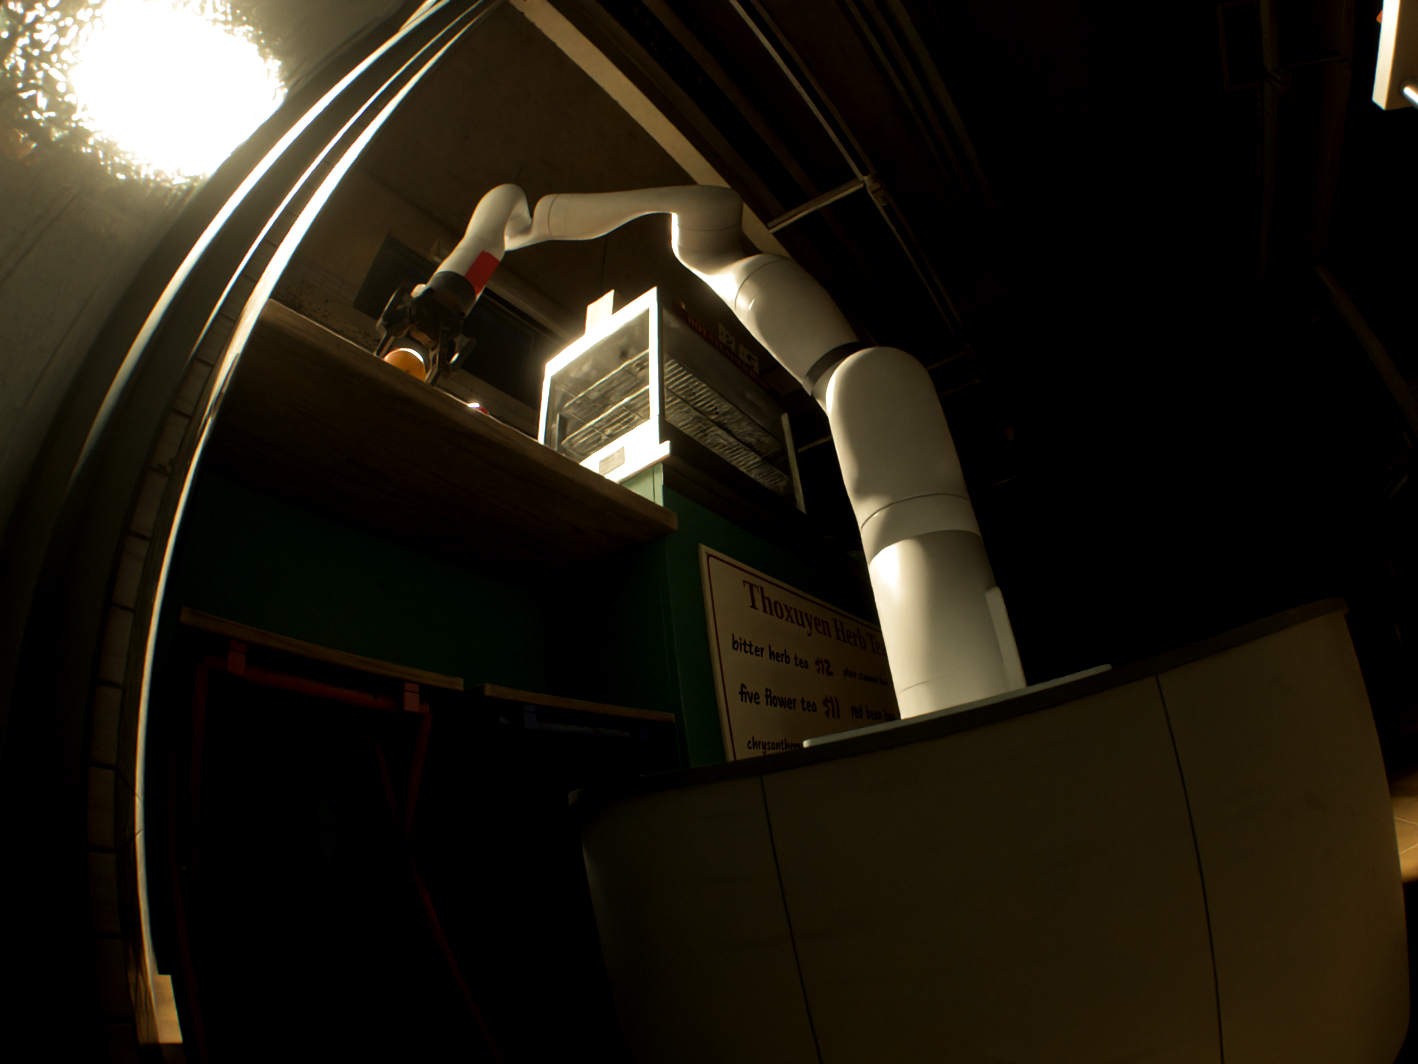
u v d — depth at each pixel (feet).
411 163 6.945
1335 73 3.957
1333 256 7.936
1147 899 0.574
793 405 14.678
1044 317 14.376
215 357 0.878
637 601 2.998
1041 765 0.665
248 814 1.366
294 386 1.419
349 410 1.626
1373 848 0.536
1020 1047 0.542
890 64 6.260
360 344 6.493
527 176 8.167
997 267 12.590
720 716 2.907
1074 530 28.450
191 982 0.603
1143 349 16.028
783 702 3.462
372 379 1.551
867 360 1.654
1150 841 0.599
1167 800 0.610
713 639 3.067
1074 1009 0.546
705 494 3.497
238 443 1.503
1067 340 15.344
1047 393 14.395
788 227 7.090
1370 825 0.550
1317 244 6.923
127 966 0.357
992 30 7.041
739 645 3.264
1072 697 0.675
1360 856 0.527
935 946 0.618
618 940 0.759
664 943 0.701
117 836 0.452
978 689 1.303
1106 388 17.738
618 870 0.777
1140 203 10.866
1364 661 11.926
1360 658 12.117
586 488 2.477
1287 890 0.523
